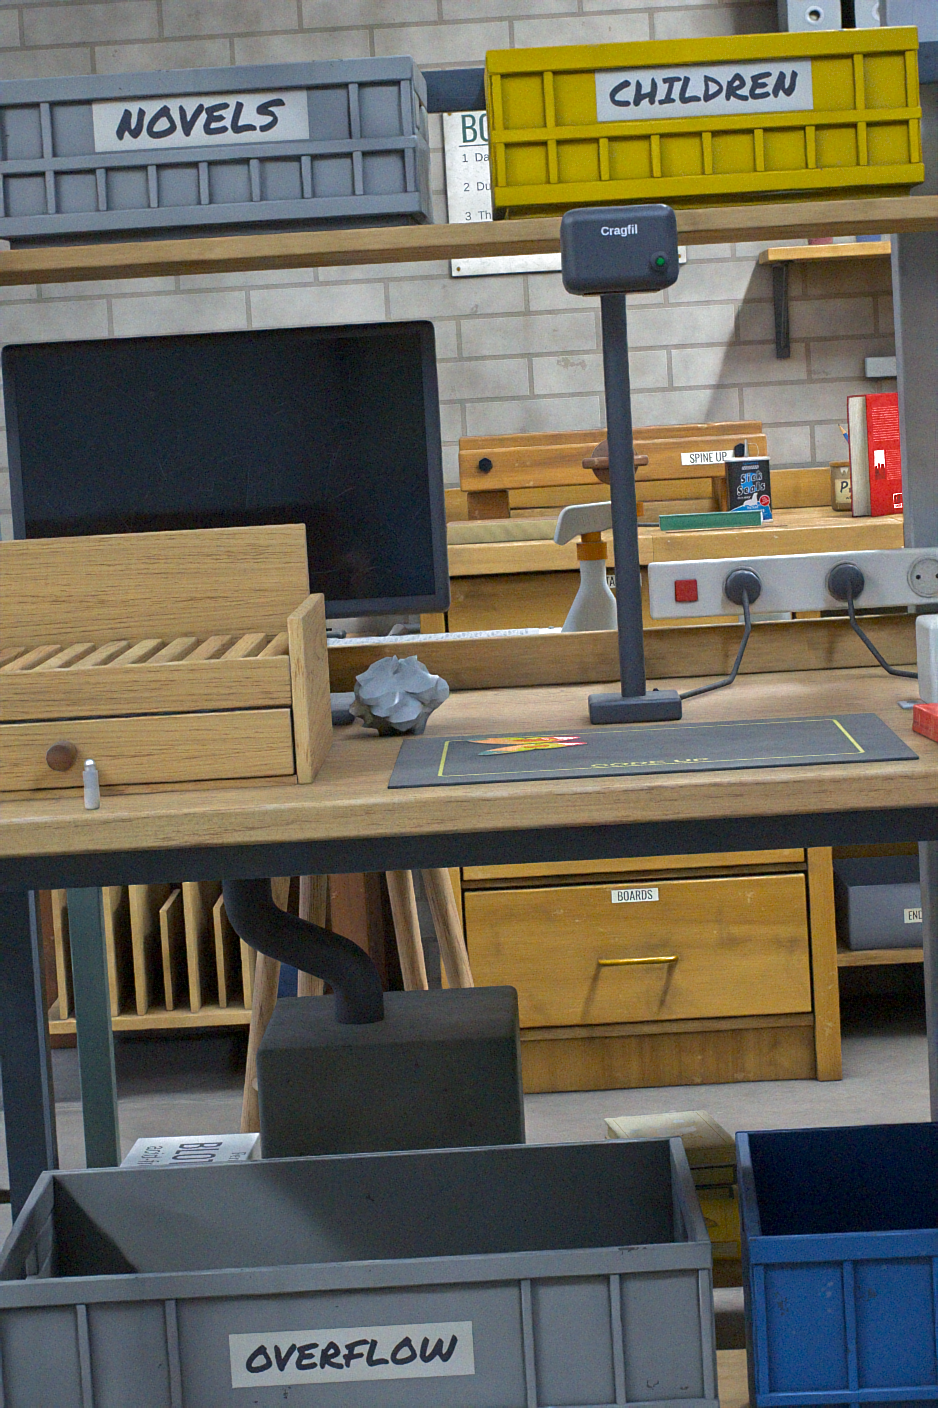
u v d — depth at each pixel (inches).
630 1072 216.40
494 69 116.37
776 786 97.75
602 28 236.52
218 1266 124.17
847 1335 108.90
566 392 239.01
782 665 130.23
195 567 112.32
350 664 130.50
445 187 237.76
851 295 238.03
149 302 238.88
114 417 121.96
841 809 97.81
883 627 130.03
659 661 130.29
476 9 236.53
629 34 236.53
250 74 116.61
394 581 122.36
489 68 116.36
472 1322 109.04
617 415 114.81
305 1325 109.05
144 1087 225.71
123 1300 108.69
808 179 116.74
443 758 106.18
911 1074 215.69
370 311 238.69
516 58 116.33
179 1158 157.50
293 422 121.87
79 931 163.92
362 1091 146.84
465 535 213.84
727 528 213.15
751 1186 115.67
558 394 239.04
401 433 121.84
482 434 239.40
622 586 115.41
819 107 116.77
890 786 97.69
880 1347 109.11
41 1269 119.77
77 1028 164.40
